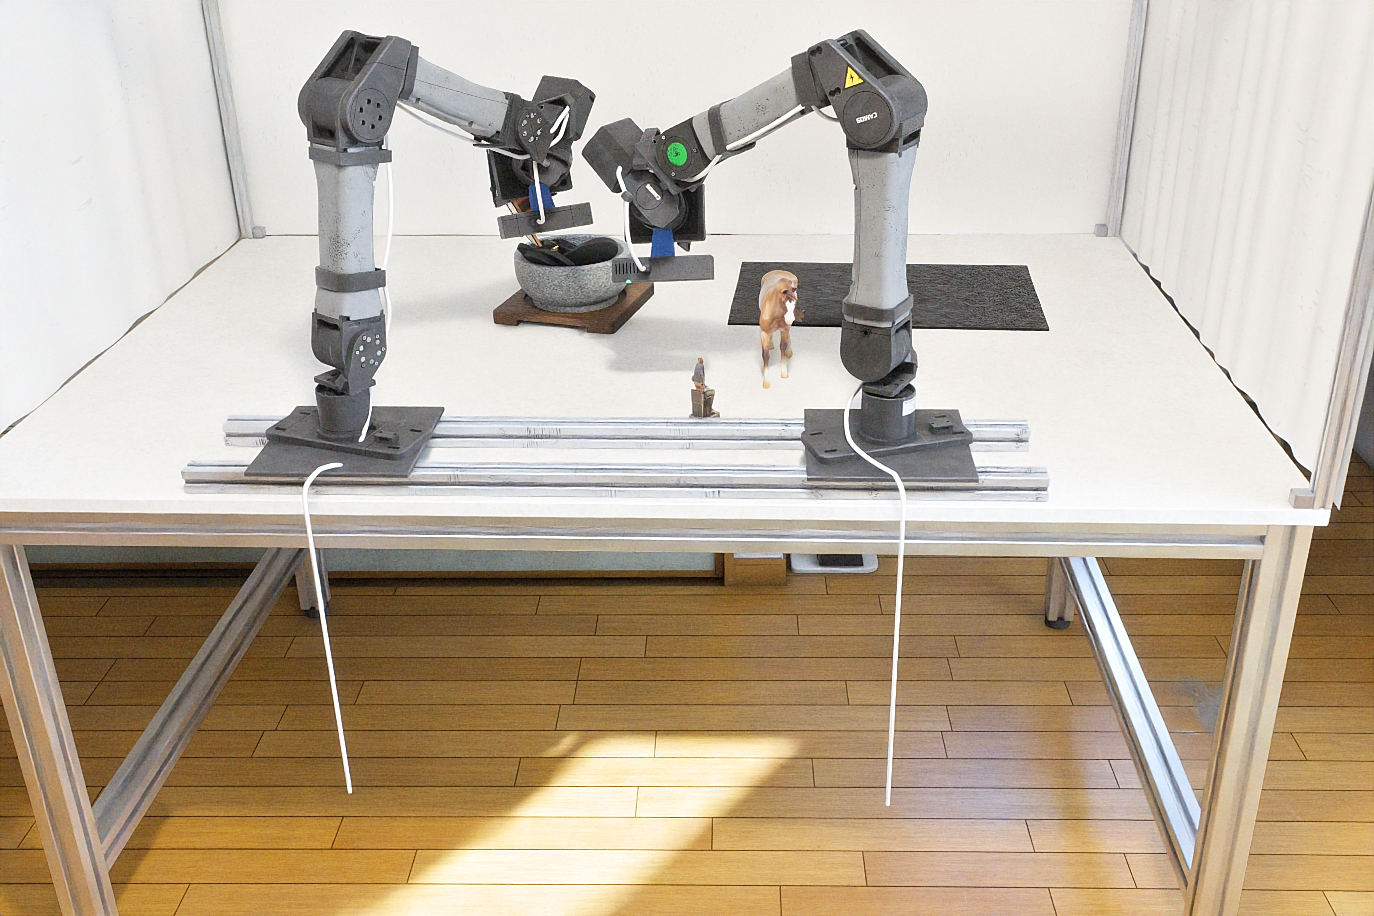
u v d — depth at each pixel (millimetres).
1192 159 2018
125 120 2054
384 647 2700
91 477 1620
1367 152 1425
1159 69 2185
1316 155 1543
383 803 2280
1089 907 2038
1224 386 1798
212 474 1562
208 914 2061
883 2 2280
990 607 2788
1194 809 1895
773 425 1642
